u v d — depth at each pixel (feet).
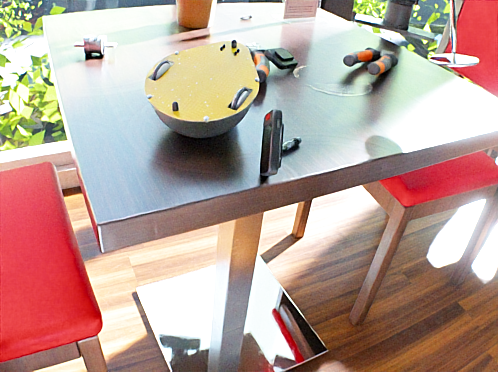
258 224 2.924
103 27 2.434
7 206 2.253
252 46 2.208
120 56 2.030
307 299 3.971
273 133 1.186
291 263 4.353
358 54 2.166
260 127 1.547
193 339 3.434
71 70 1.840
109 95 1.651
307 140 1.505
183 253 4.312
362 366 3.379
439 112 1.878
